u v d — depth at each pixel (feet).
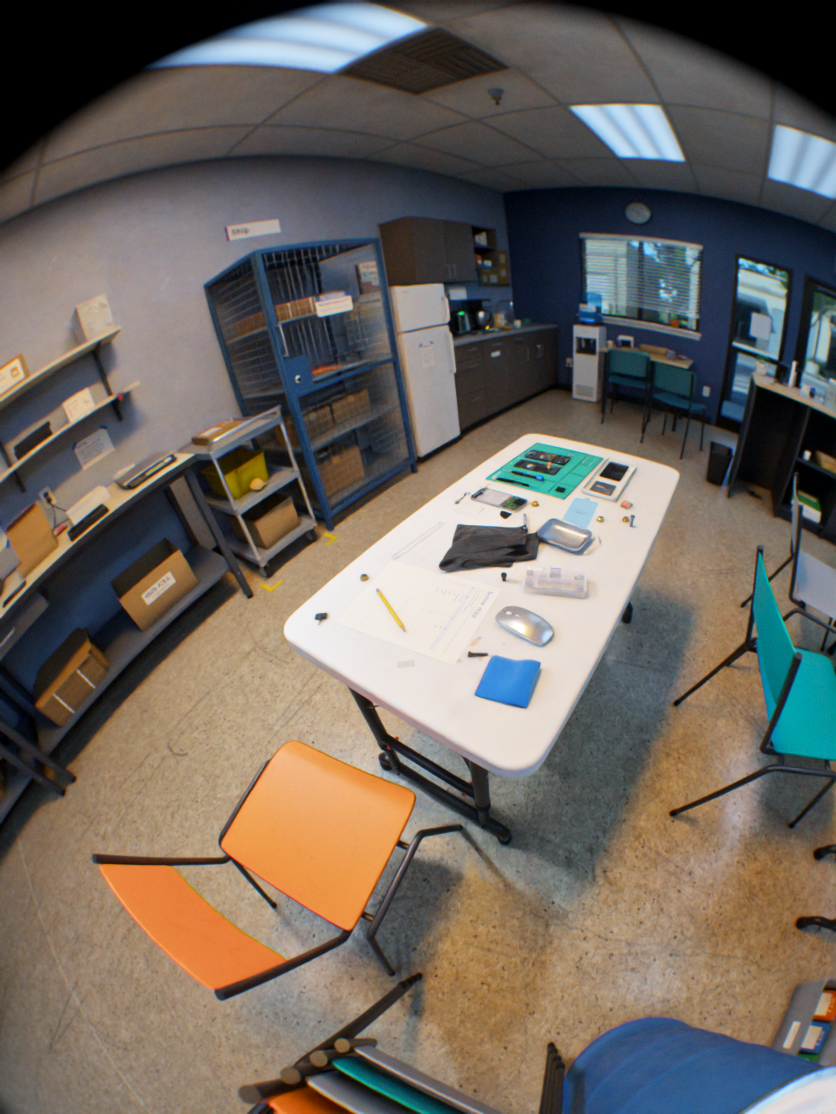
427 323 7.357
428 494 8.554
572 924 3.163
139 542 6.185
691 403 8.670
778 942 2.446
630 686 4.860
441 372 8.569
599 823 3.809
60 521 4.534
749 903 2.850
